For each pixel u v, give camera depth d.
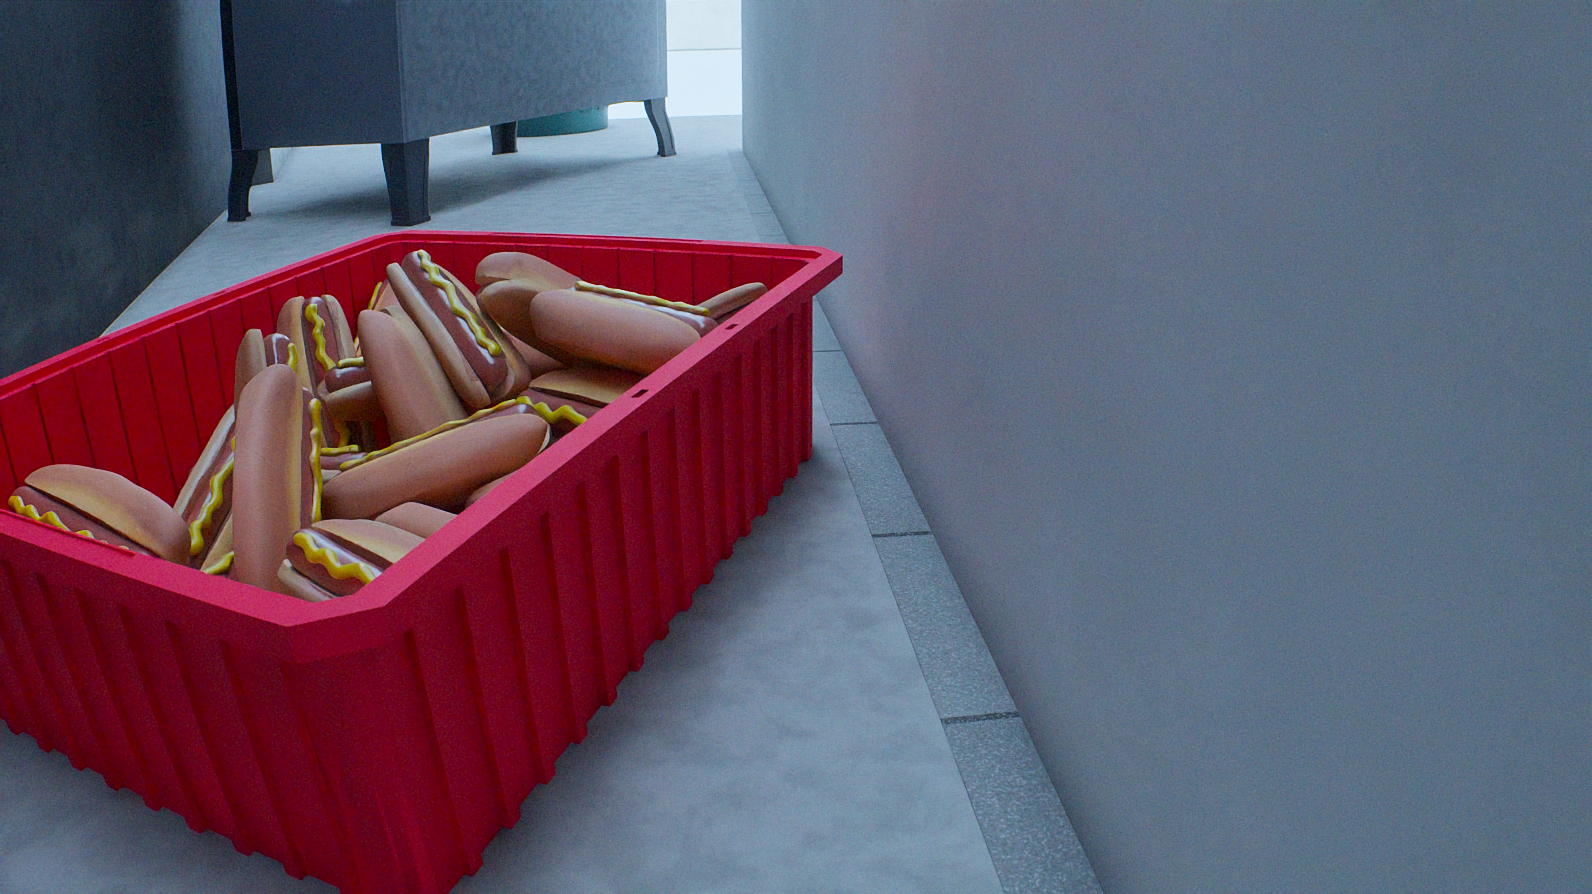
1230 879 0.292
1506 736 0.176
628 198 1.954
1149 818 0.354
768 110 1.812
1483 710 0.183
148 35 1.442
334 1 1.667
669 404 0.510
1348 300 0.229
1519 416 0.173
